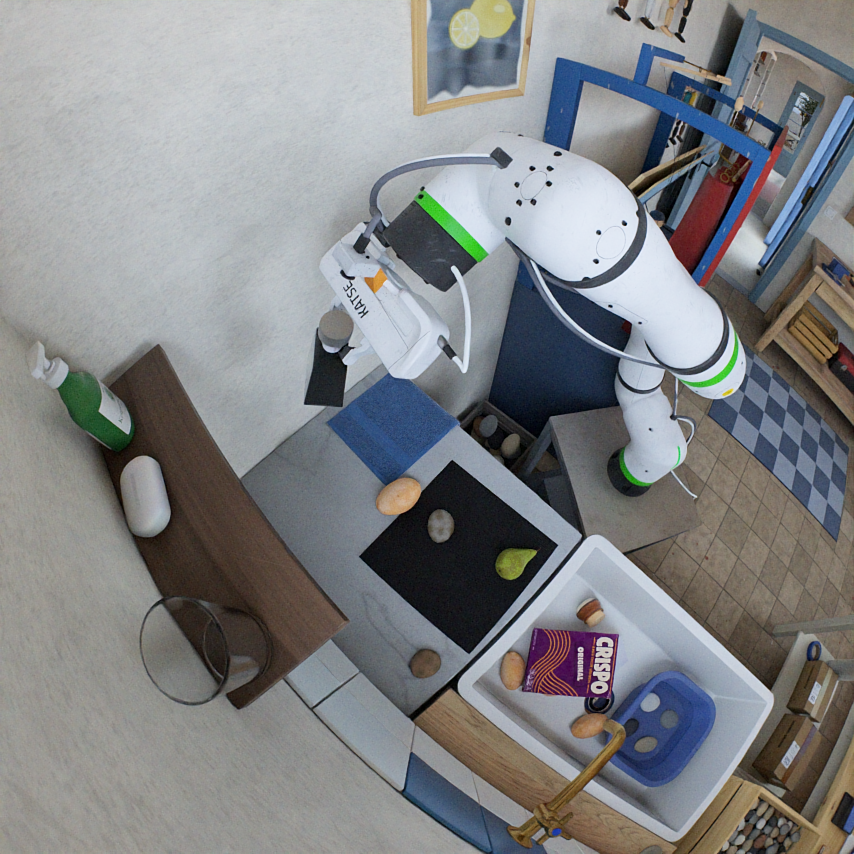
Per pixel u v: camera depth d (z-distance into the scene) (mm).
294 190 466
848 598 1275
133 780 96
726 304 2370
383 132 491
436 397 1397
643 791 609
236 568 304
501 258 1051
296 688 367
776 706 930
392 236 361
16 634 97
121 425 338
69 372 273
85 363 371
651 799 559
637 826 421
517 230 276
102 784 78
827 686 829
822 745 865
